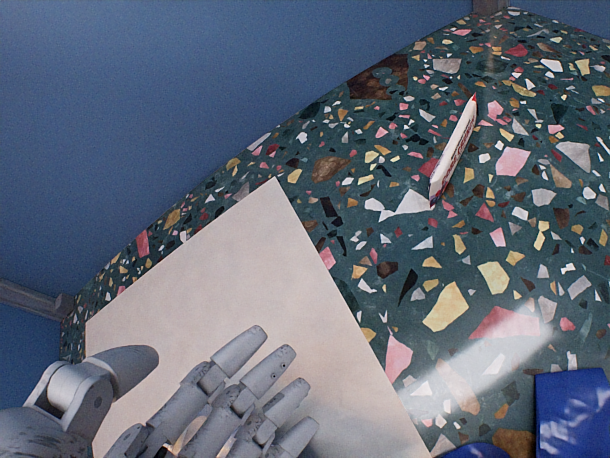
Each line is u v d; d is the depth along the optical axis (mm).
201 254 389
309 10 329
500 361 178
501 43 334
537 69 283
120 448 65
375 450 186
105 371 54
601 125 209
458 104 318
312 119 426
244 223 380
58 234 406
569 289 173
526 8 340
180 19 277
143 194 440
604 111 212
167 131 382
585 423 110
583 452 102
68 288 504
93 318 449
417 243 264
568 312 165
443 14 392
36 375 381
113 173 386
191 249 404
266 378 124
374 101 387
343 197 330
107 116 322
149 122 359
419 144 317
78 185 368
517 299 194
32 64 223
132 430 76
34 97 250
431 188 247
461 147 261
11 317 397
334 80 432
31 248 393
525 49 307
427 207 277
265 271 328
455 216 258
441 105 330
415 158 311
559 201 208
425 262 251
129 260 473
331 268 293
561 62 268
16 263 394
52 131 293
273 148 432
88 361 55
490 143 273
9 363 342
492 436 151
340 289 278
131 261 468
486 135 280
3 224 333
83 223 419
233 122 420
